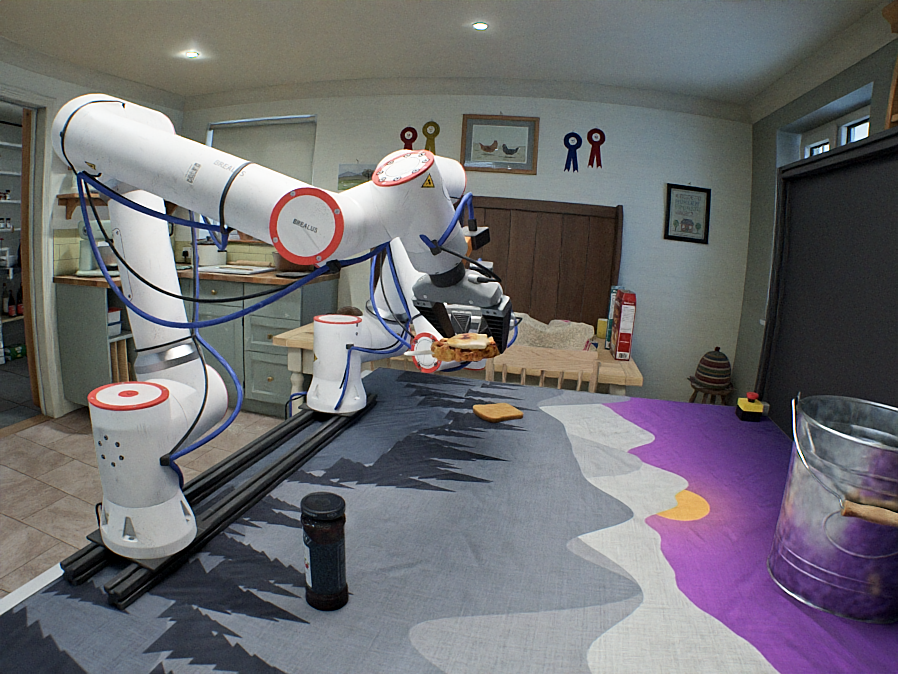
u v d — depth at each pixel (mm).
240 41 2491
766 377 1478
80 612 499
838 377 1014
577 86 3107
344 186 3585
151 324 700
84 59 2458
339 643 544
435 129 3391
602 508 914
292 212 520
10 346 3876
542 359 1827
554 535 822
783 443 1218
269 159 3735
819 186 1161
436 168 620
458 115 3350
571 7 1940
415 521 850
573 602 644
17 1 1764
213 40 2430
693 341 3256
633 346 3349
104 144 523
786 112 2357
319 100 3529
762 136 2757
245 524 781
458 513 886
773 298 1432
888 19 1205
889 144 786
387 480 993
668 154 3101
